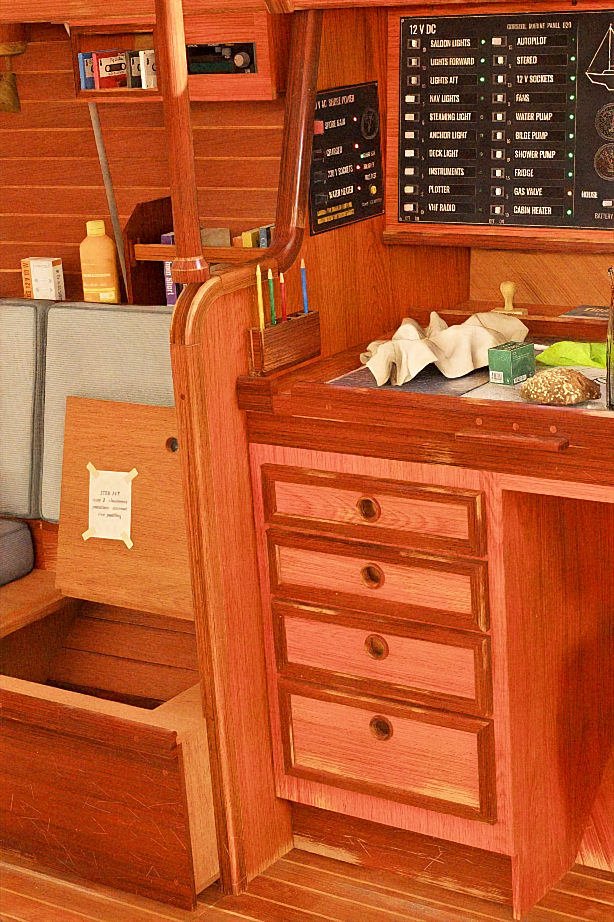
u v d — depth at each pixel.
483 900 2.894
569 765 2.922
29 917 2.935
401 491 2.695
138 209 3.564
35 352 3.566
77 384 3.497
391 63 3.085
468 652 2.713
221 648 2.846
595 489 2.527
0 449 3.612
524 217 2.980
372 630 2.799
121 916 2.920
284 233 2.902
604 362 2.781
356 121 3.027
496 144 2.989
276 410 2.789
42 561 3.641
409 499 2.699
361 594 2.800
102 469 3.442
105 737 2.896
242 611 2.904
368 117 3.055
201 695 2.880
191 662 3.547
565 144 2.918
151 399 3.413
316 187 2.948
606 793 3.022
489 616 2.686
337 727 2.903
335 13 2.946
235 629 2.893
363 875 2.998
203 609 2.825
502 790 2.763
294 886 2.978
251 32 2.922
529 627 2.743
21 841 3.115
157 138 3.733
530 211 2.972
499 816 2.780
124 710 2.938
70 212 3.877
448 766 2.794
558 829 2.913
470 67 2.995
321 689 2.893
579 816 2.978
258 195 3.625
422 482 2.693
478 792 2.774
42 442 3.567
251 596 2.921
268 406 2.796
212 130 3.659
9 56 3.330
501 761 2.749
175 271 2.693
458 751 2.775
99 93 3.127
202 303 2.711
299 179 2.892
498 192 2.988
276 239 2.906
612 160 2.874
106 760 2.933
